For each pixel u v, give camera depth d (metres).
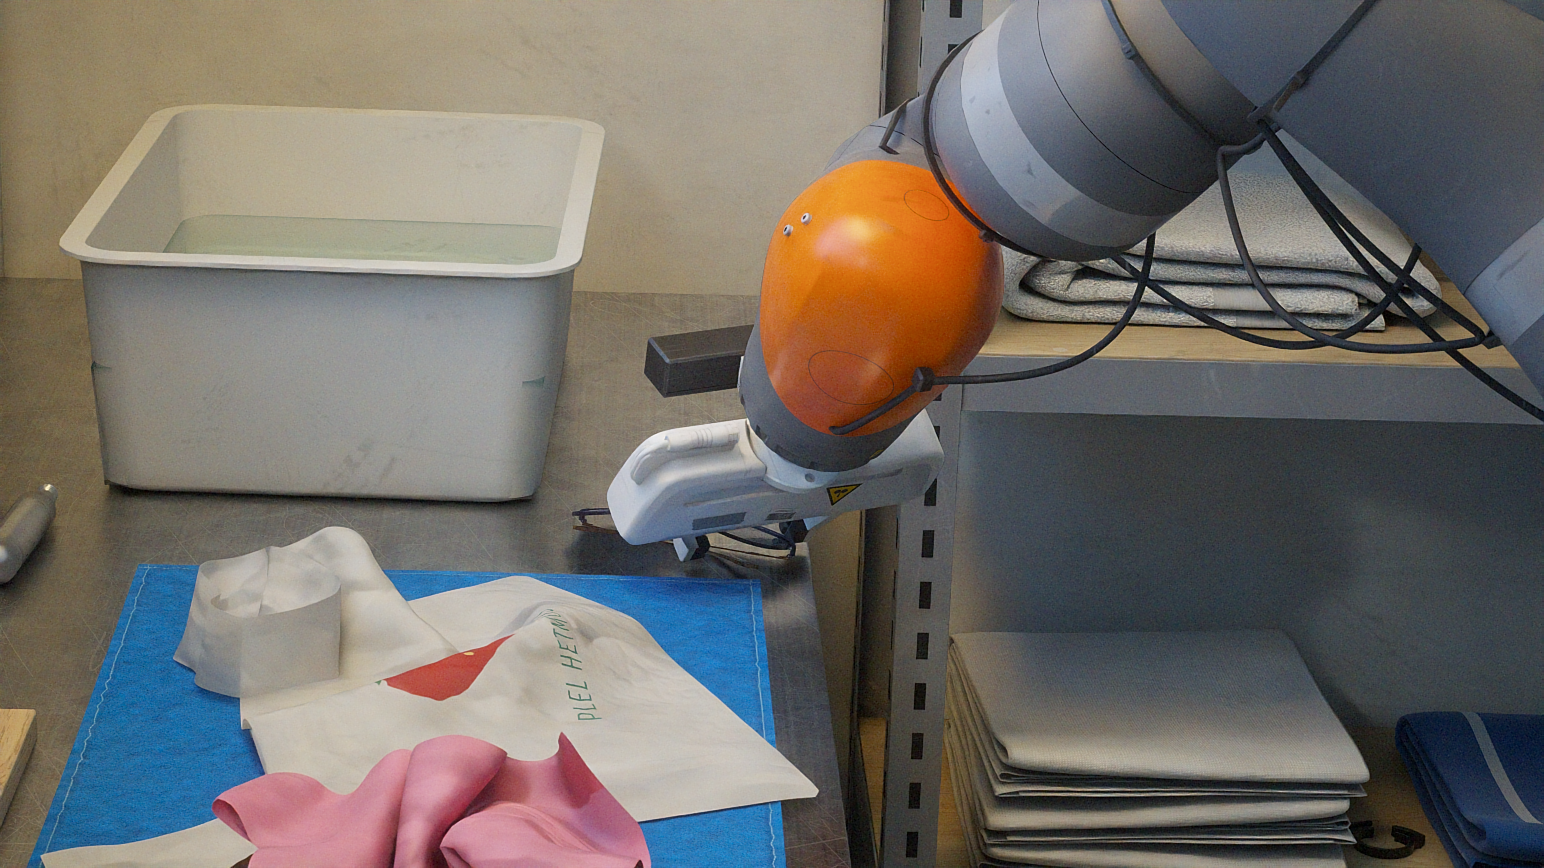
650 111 2.779
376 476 2.242
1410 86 1.581
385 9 2.747
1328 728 2.682
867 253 1.882
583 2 2.751
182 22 2.745
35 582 2.091
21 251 2.796
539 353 2.221
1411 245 2.758
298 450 2.236
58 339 2.558
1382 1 1.575
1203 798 2.619
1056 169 1.766
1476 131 1.583
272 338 2.207
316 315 2.201
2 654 1.982
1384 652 2.941
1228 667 2.796
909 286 1.882
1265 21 1.590
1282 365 2.449
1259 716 2.711
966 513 2.891
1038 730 2.665
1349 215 2.609
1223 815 2.604
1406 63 1.578
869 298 1.886
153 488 2.247
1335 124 1.604
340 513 2.225
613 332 2.624
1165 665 2.799
